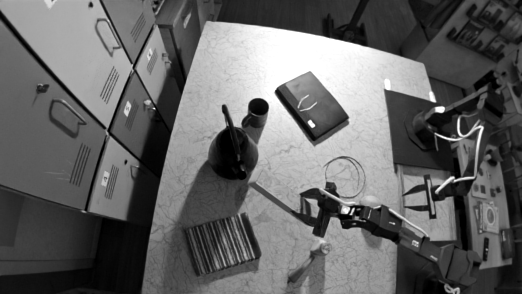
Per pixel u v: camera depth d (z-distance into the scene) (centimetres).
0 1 26.7
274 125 96.5
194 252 76.1
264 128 95.7
